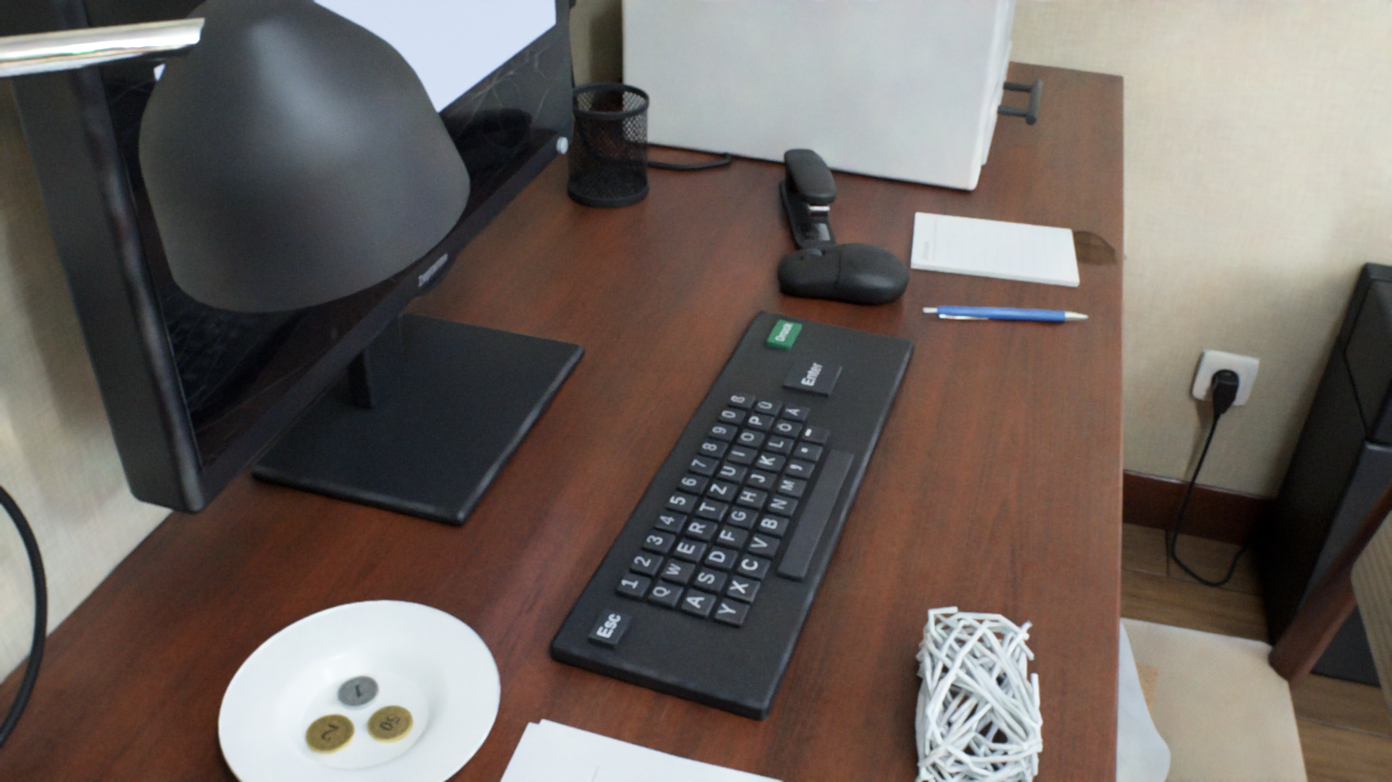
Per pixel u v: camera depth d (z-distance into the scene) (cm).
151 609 70.5
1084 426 88.5
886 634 70.6
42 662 66.7
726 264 107.8
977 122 117.5
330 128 38.9
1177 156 160.8
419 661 65.9
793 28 117.8
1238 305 169.4
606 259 108.0
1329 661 164.6
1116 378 94.0
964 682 63.2
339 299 69.5
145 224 52.4
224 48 38.3
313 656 65.6
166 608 70.6
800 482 79.3
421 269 79.0
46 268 63.8
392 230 41.2
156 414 57.0
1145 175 163.4
